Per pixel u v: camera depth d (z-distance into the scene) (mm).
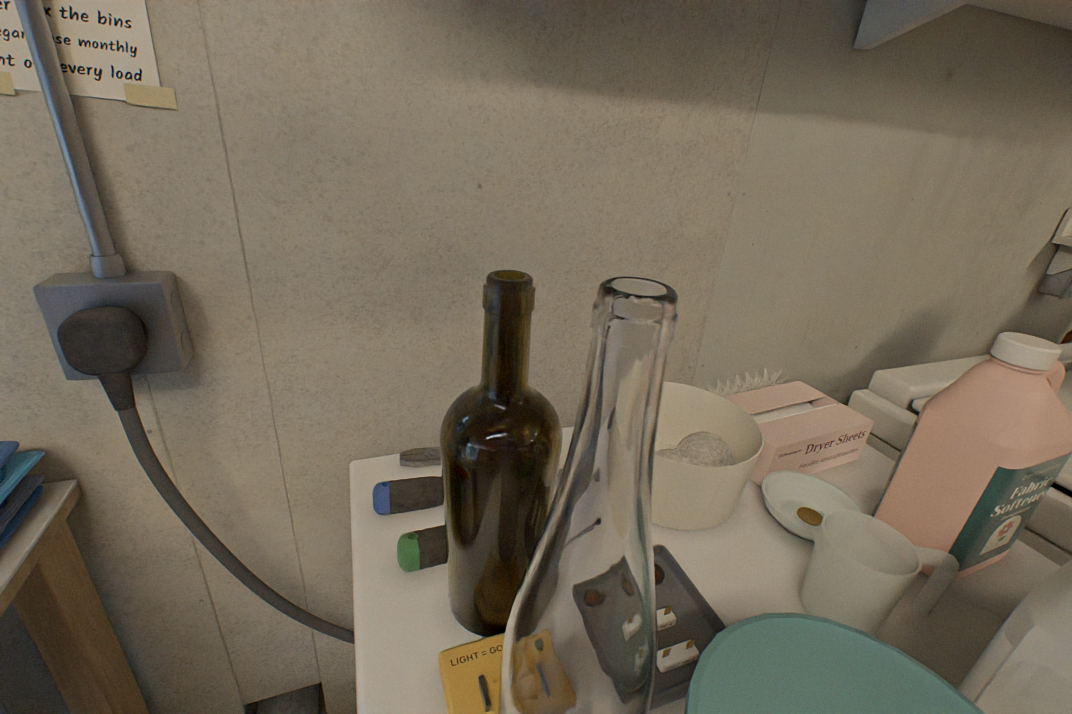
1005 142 914
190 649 747
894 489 494
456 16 527
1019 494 436
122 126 470
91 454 582
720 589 445
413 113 551
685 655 373
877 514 514
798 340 942
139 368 522
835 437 600
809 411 635
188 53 464
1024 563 501
